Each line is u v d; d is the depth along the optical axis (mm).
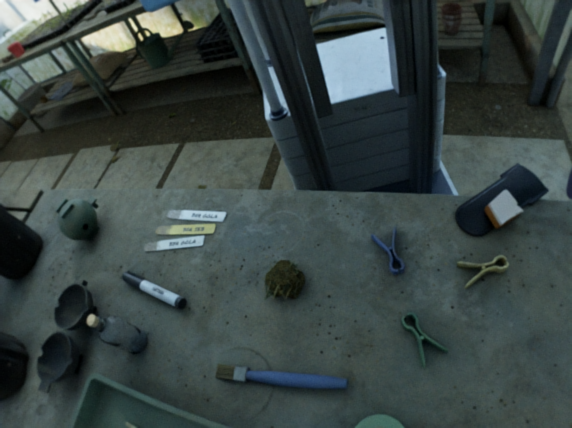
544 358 308
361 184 1159
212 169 1813
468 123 1521
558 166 1251
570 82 1505
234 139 1906
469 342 345
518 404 292
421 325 373
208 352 425
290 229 500
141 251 558
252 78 1992
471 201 436
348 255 451
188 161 1914
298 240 485
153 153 2071
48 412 426
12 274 594
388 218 465
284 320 424
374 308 401
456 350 345
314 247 472
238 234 520
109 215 638
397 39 630
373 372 359
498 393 305
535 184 416
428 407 320
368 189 1188
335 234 474
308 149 858
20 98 3118
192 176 1829
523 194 415
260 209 536
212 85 2346
